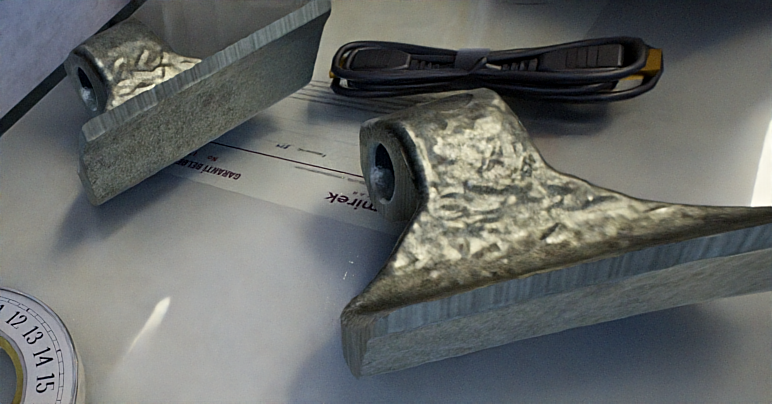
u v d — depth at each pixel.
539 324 0.162
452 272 0.182
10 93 0.392
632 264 0.135
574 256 0.175
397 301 0.176
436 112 0.202
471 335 0.159
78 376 0.196
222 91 0.248
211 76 0.233
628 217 0.183
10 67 0.387
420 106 0.213
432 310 0.136
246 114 0.268
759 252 0.146
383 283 0.184
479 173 0.191
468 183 0.190
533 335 0.167
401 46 0.286
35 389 0.196
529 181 0.190
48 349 0.207
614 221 0.183
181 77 0.226
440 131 0.196
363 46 0.292
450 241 0.187
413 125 0.201
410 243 0.189
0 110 0.389
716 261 0.147
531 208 0.188
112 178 0.245
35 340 0.210
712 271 0.152
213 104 0.250
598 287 0.148
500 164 0.192
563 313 0.159
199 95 0.241
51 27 0.409
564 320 0.163
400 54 0.279
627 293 0.155
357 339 0.159
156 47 0.288
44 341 0.209
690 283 0.156
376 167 0.229
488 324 0.155
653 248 0.133
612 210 0.185
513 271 0.175
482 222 0.188
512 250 0.183
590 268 0.134
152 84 0.281
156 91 0.223
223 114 0.259
